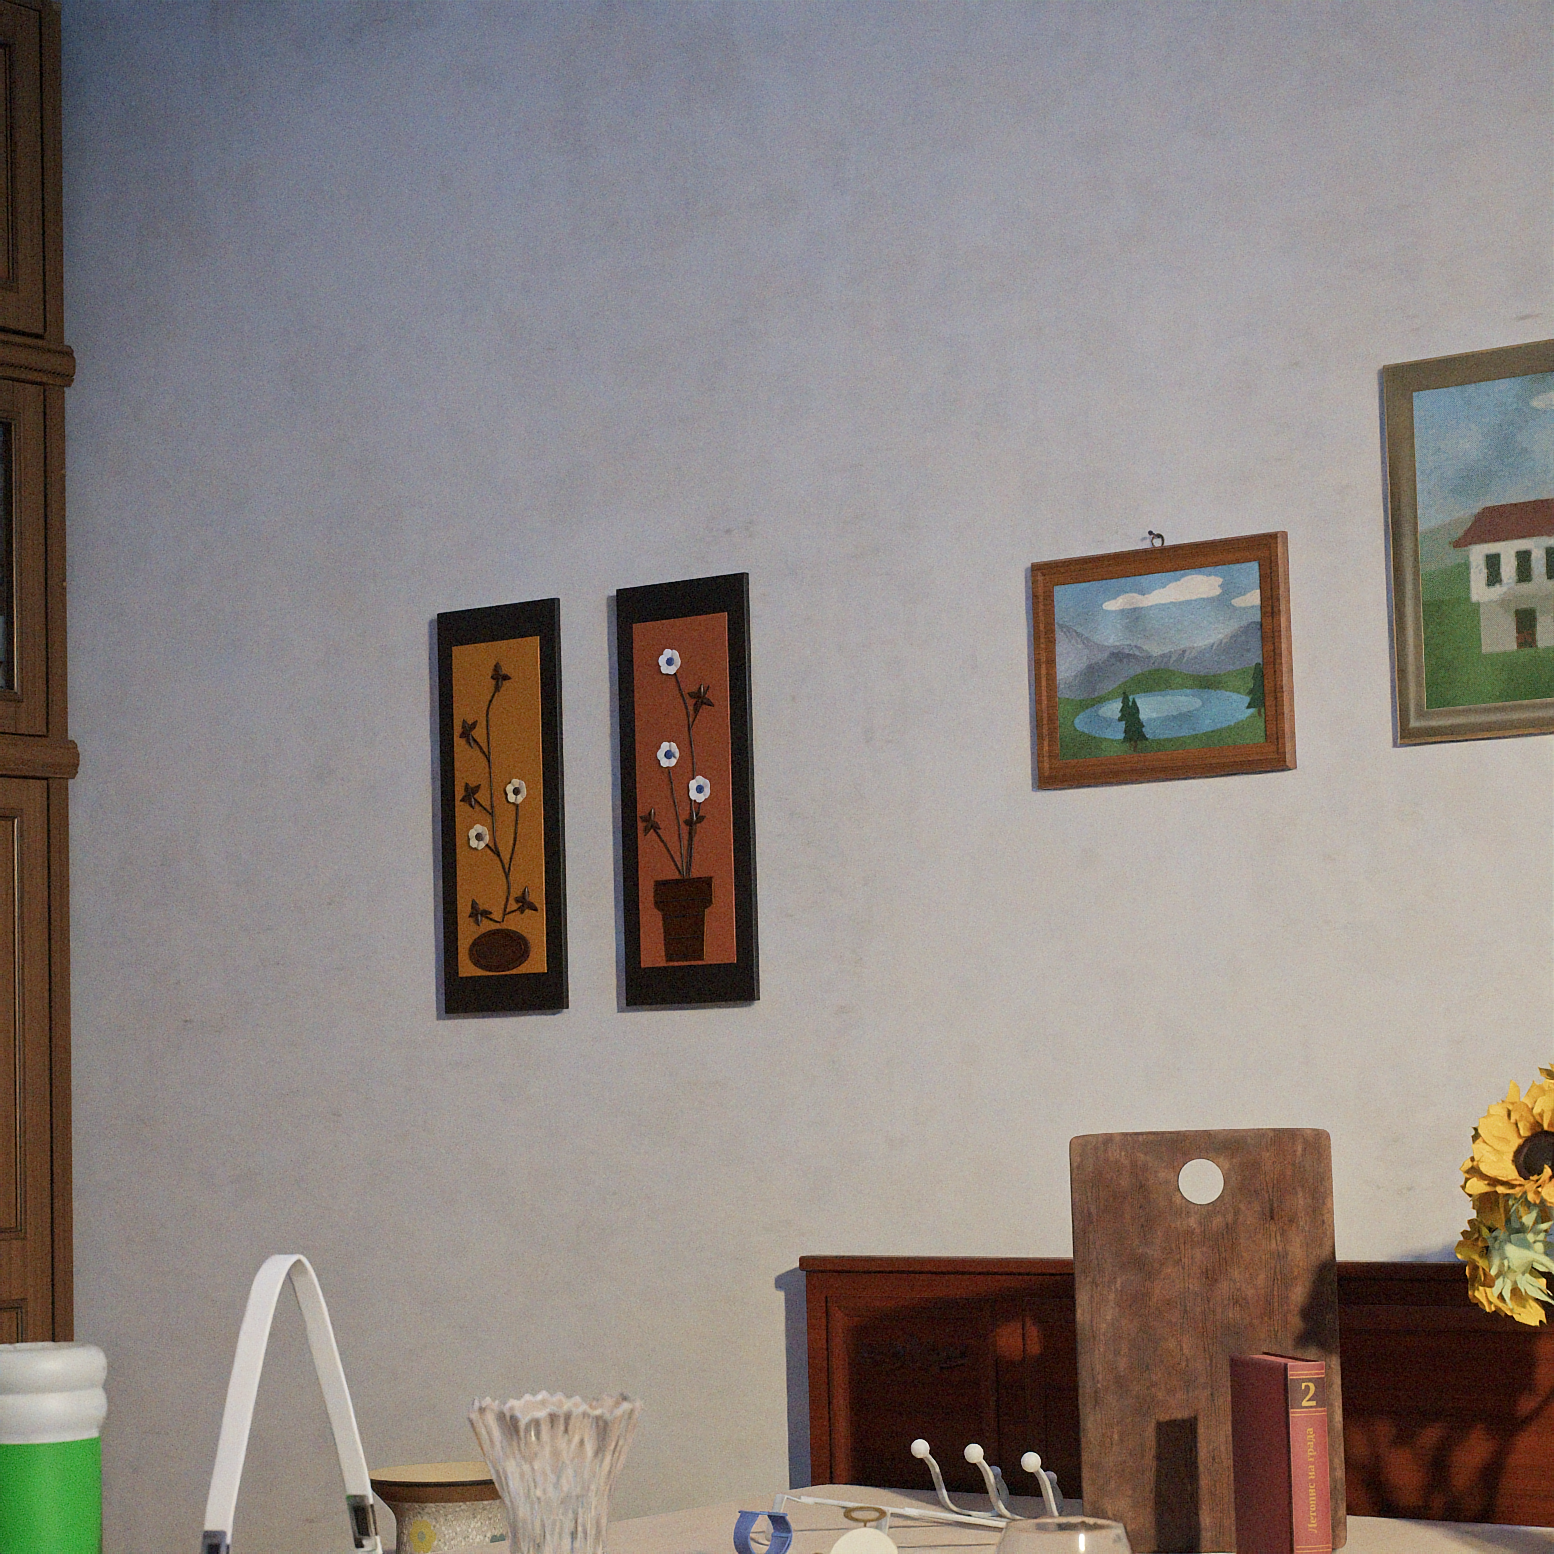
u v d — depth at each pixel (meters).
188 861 5.036
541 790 4.611
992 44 4.269
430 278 4.808
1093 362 4.161
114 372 5.179
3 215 5.107
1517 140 3.847
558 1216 4.591
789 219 4.442
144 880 5.089
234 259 5.039
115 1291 5.084
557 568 4.646
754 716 4.438
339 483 4.893
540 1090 4.620
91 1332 5.110
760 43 4.484
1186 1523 3.520
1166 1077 4.055
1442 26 3.908
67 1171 5.084
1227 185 4.063
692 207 4.538
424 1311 4.724
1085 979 4.126
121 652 5.141
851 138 4.390
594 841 4.585
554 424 4.661
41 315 5.158
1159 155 4.120
